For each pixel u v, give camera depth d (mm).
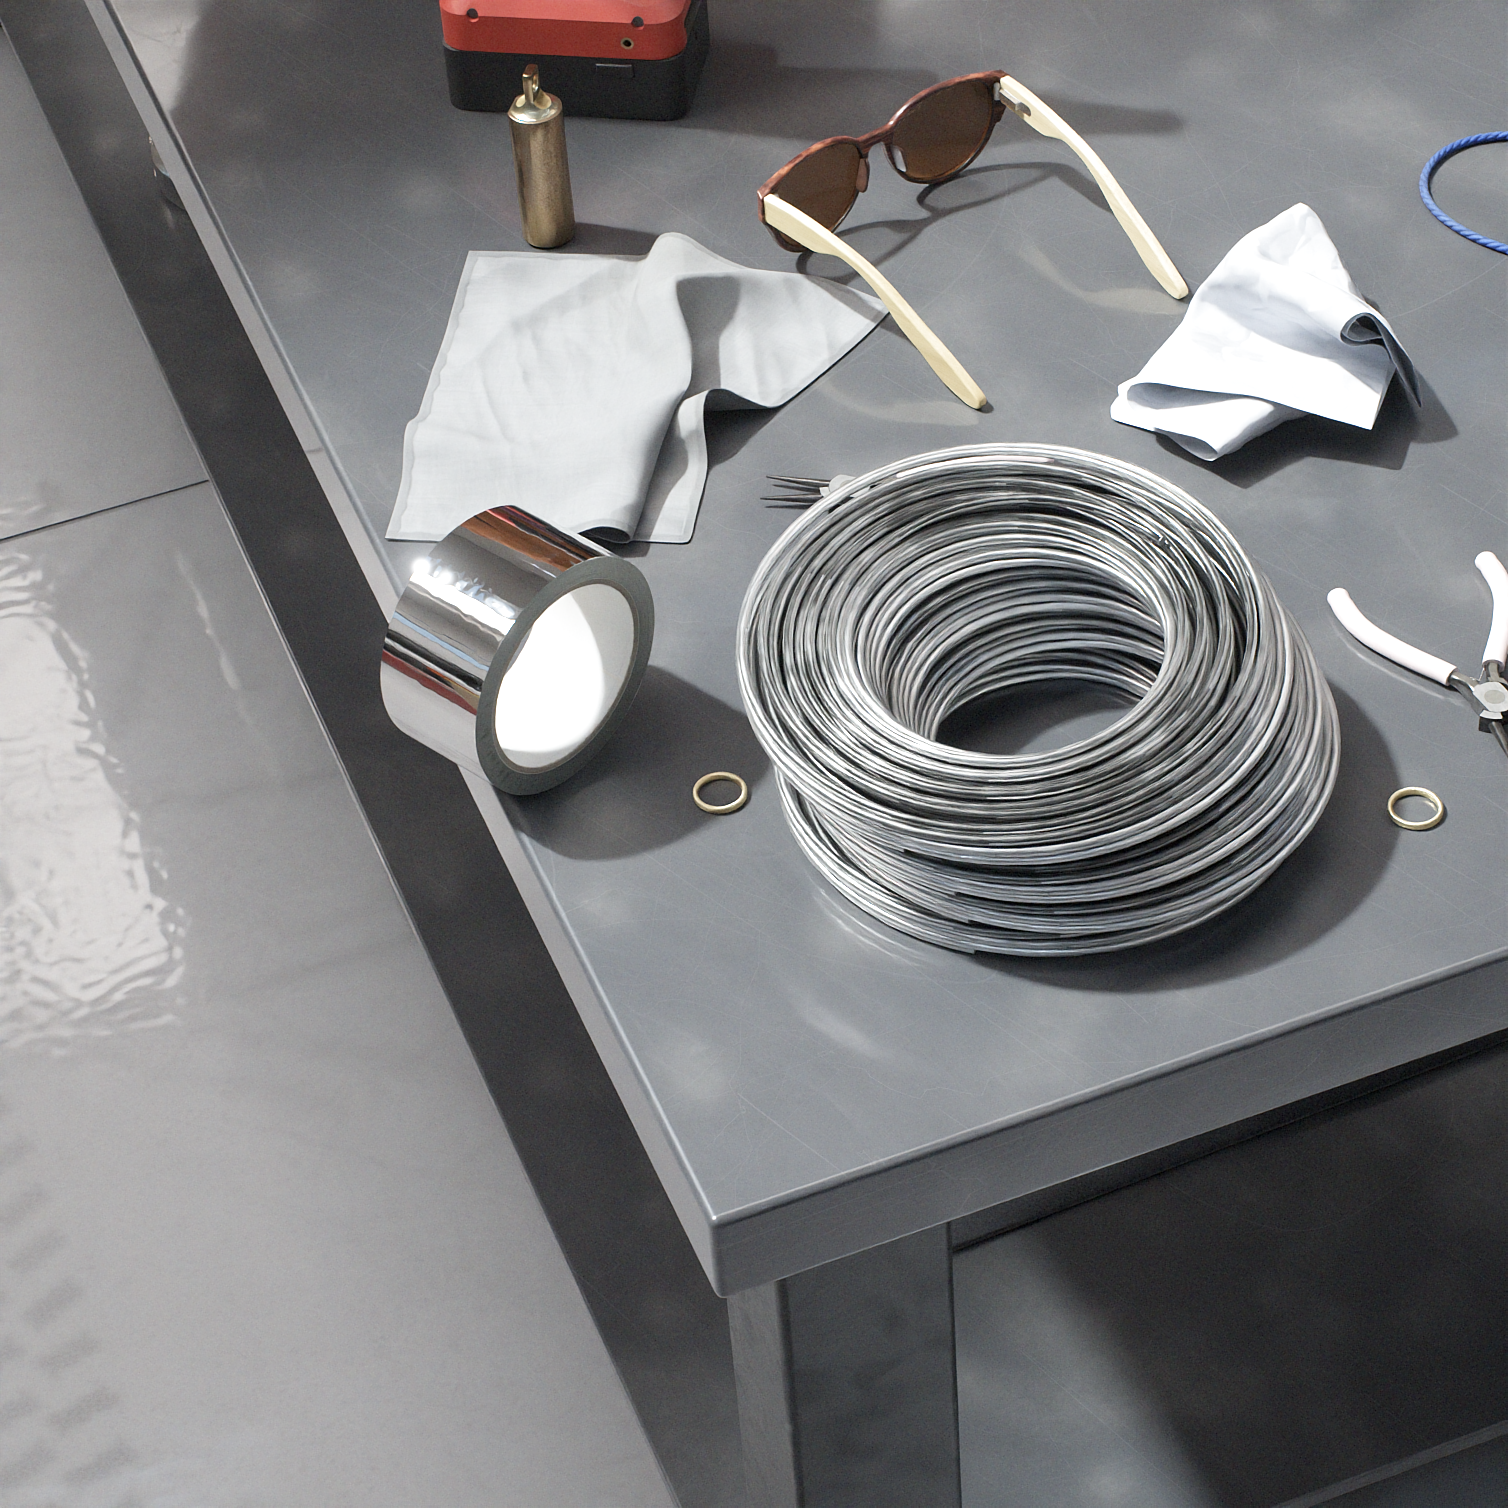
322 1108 2422
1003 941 1421
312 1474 2219
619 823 1493
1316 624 1552
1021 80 1842
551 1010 2280
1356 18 1863
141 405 2951
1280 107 1813
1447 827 1465
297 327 1736
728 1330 2101
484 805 1546
